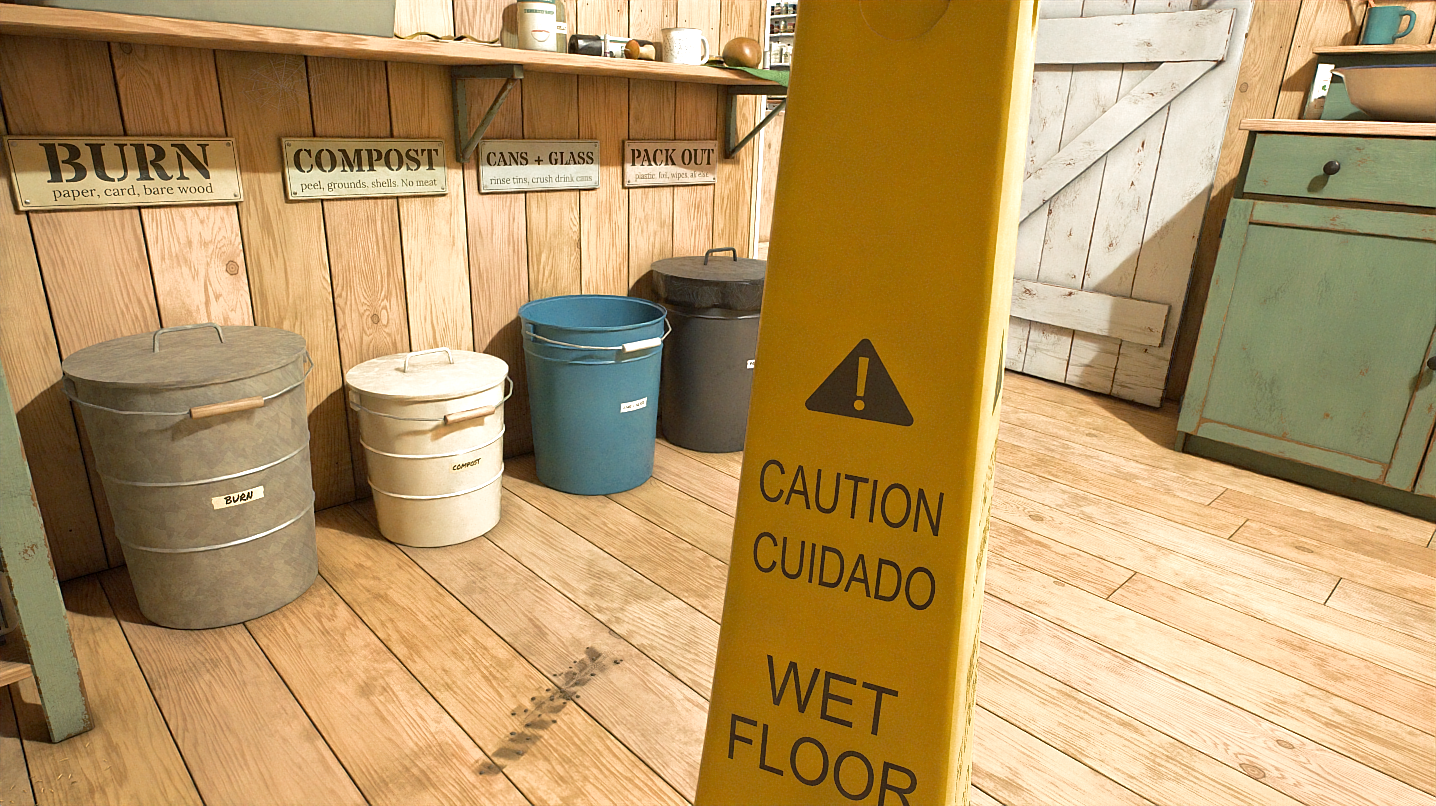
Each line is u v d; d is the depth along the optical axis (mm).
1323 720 1158
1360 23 2027
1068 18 2354
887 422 454
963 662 481
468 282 1737
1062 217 2497
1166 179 2263
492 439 1527
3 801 947
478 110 1654
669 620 1332
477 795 980
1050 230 2532
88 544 1386
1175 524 1720
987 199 408
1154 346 2353
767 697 527
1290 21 2124
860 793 517
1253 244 1881
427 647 1244
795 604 504
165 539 1202
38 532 962
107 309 1318
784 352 468
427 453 1447
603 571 1466
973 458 444
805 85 428
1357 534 1705
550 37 1478
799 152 437
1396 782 1052
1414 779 1058
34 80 1188
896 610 479
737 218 2231
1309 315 1832
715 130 2096
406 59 1427
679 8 1922
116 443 1149
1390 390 1756
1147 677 1236
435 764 1024
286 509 1291
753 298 1854
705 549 1552
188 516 1193
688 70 1662
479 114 1658
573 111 1802
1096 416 2346
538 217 1811
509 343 1845
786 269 456
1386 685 1238
